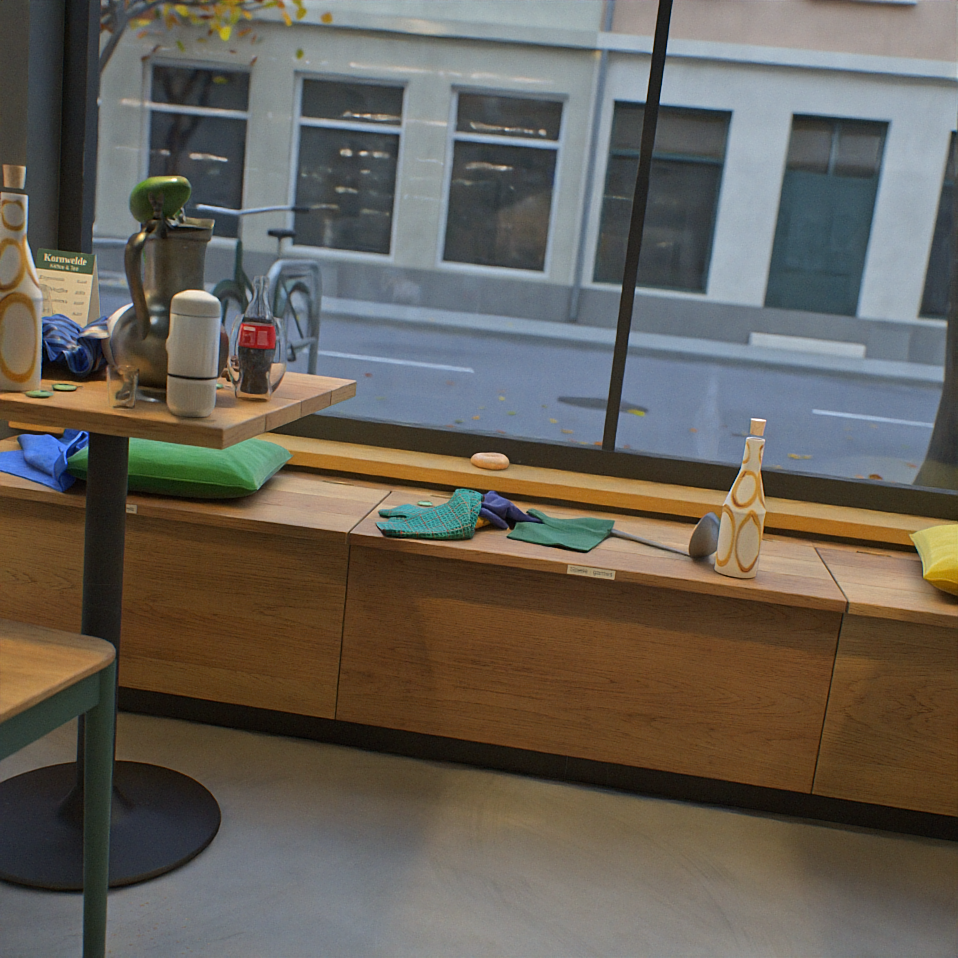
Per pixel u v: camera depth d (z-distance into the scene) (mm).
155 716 2286
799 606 2006
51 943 1554
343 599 2145
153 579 2190
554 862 1897
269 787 2047
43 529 2202
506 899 1774
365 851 1869
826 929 1786
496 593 2102
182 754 2137
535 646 2111
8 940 1550
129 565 2191
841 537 2430
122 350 1507
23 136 2510
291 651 2179
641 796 2165
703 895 1845
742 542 2045
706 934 1738
